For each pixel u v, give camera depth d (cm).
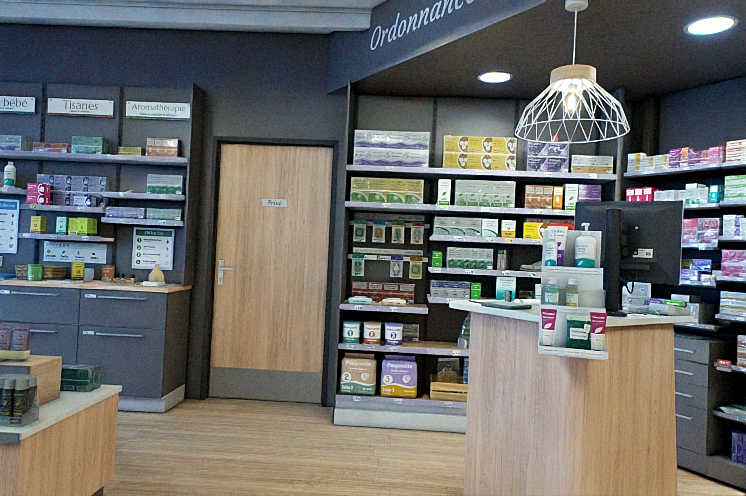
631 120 424.4
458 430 384.7
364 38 395.4
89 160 434.4
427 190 429.0
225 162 446.8
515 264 424.5
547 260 212.5
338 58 424.2
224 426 376.8
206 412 406.3
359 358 397.7
